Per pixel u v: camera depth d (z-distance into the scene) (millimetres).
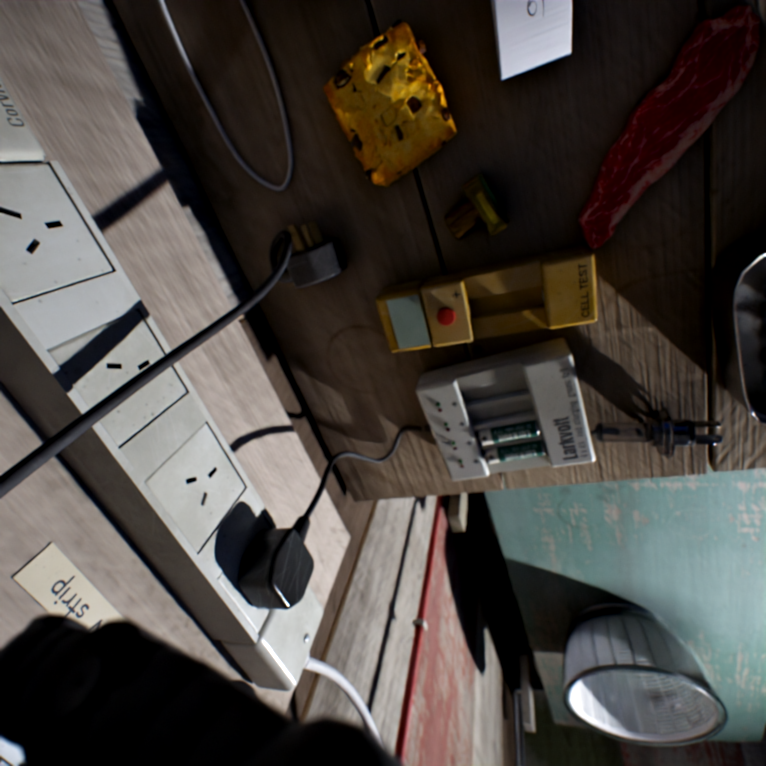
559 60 256
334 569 413
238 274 396
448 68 272
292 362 425
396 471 462
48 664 56
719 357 312
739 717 907
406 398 411
